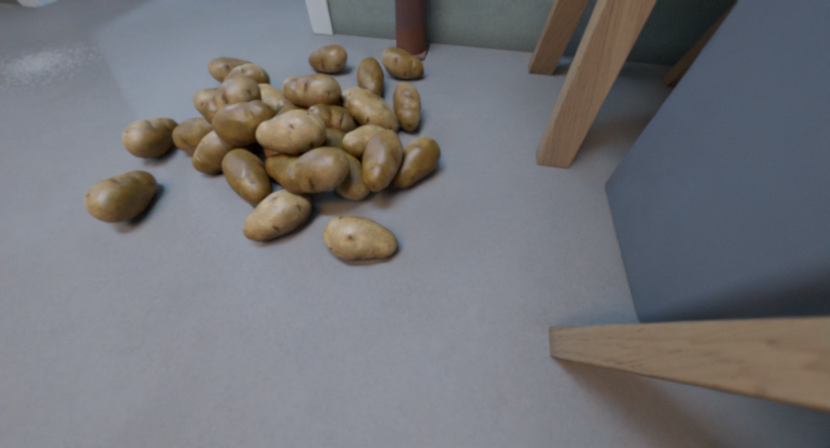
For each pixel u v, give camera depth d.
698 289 0.291
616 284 0.406
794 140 0.225
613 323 0.374
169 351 0.354
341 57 0.693
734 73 0.285
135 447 0.300
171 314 0.380
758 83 0.260
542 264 0.424
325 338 0.363
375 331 0.368
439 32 0.816
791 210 0.220
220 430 0.308
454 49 0.821
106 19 0.941
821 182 0.204
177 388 0.331
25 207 0.485
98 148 0.572
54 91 0.692
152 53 0.805
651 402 0.324
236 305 0.388
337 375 0.339
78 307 0.386
